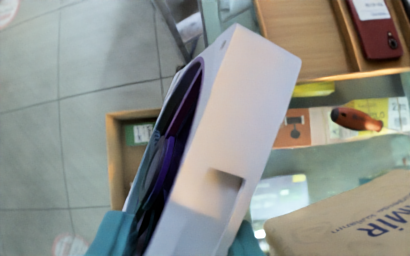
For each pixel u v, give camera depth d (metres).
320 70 0.325
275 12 0.339
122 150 0.983
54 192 1.287
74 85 1.354
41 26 1.423
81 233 1.252
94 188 1.278
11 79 1.392
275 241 0.233
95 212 1.262
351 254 0.150
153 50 1.350
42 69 1.382
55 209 1.278
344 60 0.325
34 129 1.339
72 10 1.419
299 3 0.339
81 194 1.278
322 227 0.222
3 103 1.376
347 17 0.333
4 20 1.459
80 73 1.361
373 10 0.321
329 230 0.208
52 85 1.364
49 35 1.409
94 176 1.286
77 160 1.301
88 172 1.290
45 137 1.329
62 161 1.307
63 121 1.333
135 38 1.365
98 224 1.254
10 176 1.315
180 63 1.332
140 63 1.345
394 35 0.316
